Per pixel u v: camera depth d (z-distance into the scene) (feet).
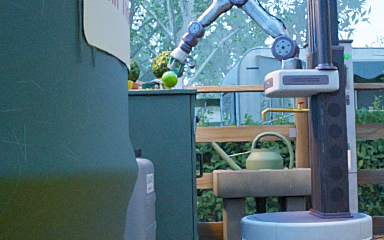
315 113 8.011
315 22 7.957
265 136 11.931
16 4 0.574
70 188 0.621
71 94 0.651
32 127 0.583
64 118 0.636
